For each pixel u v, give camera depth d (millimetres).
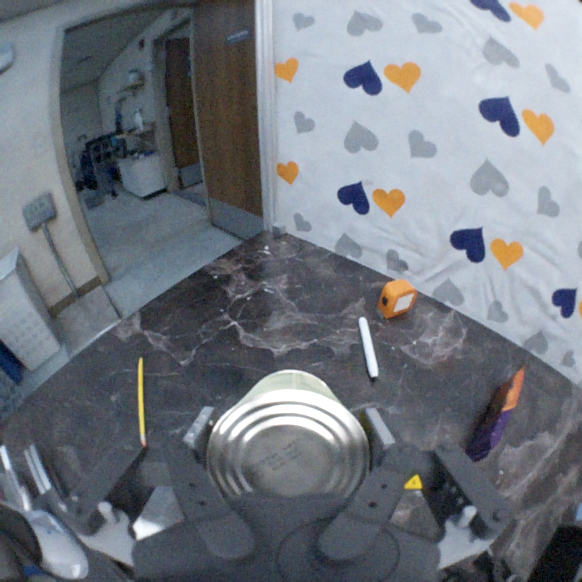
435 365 408
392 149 422
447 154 357
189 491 59
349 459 104
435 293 524
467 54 205
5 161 675
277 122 545
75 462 259
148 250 2017
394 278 581
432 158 381
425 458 83
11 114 509
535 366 366
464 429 311
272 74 459
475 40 168
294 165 590
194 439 97
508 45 120
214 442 109
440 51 236
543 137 198
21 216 966
